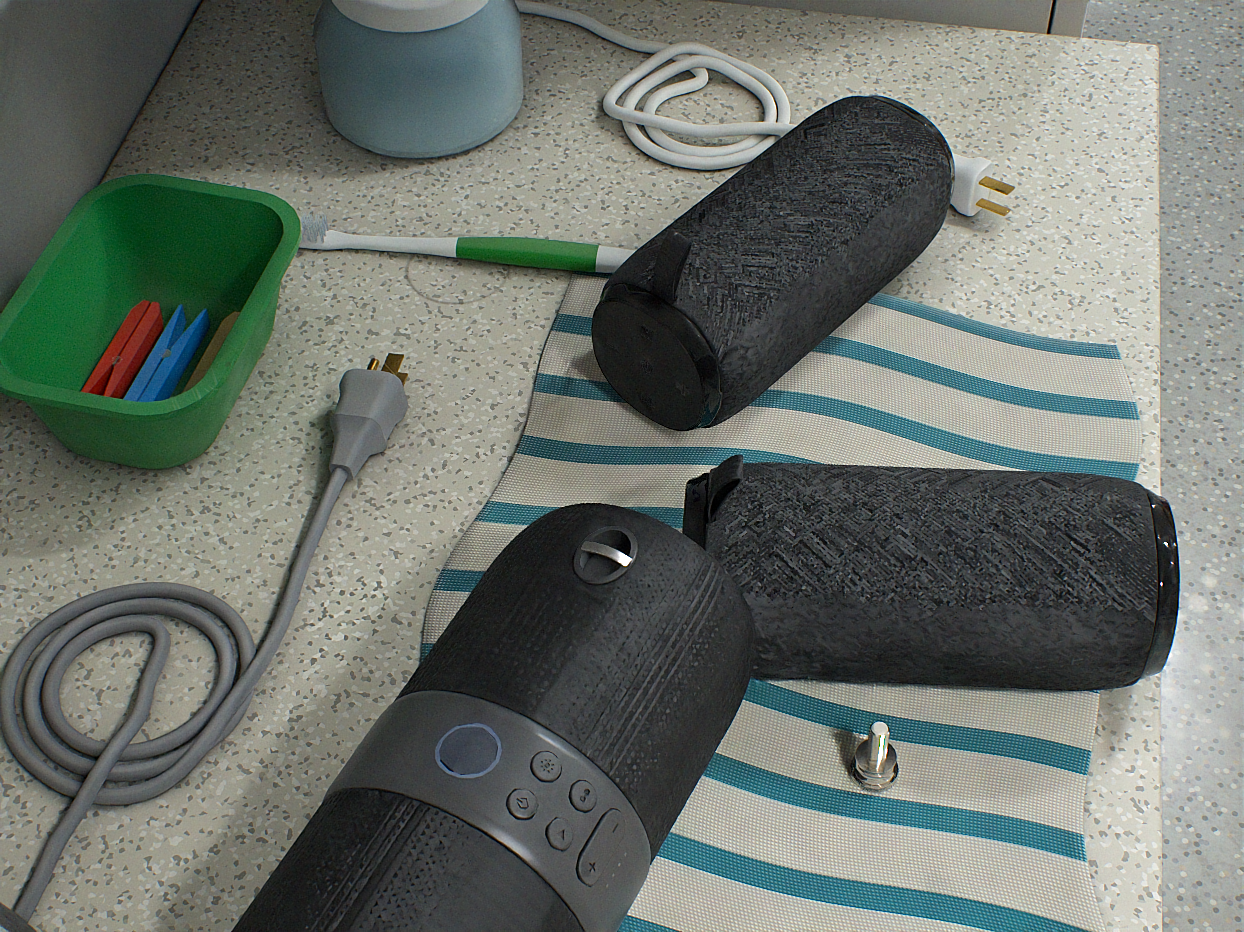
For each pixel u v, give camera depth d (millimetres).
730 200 880
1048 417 896
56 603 831
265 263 929
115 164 1029
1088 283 958
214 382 834
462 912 611
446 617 821
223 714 775
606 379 895
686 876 738
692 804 758
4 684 795
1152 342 930
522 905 622
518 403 907
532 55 1089
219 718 774
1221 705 1859
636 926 724
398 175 1020
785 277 858
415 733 654
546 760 643
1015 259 971
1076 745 775
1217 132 2443
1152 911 726
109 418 841
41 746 775
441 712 657
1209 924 1703
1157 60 1081
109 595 826
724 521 754
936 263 969
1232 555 1983
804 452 883
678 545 709
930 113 1050
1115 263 968
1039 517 747
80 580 839
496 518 858
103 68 1012
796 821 753
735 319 841
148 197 927
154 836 753
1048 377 913
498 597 697
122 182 925
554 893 631
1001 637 744
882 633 747
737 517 754
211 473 880
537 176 1018
